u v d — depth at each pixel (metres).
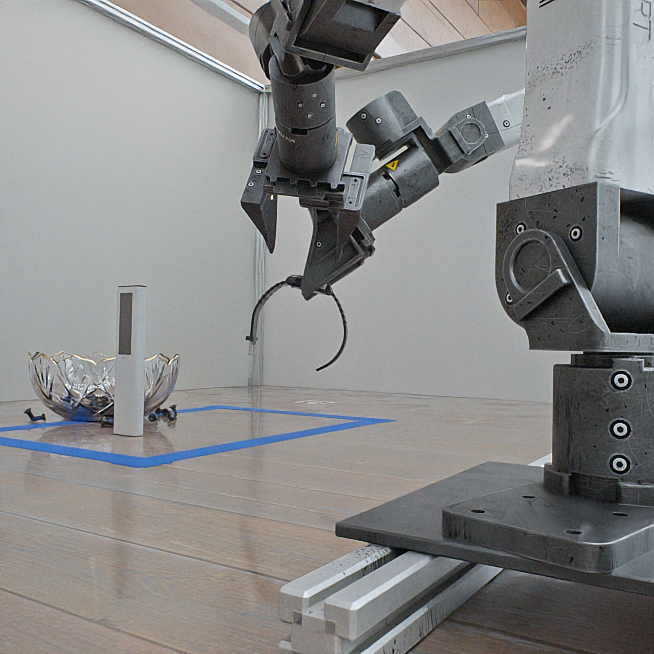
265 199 0.693
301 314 1.738
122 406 0.808
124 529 0.407
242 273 1.754
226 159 1.700
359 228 0.768
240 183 1.746
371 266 1.635
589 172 0.307
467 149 0.773
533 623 0.280
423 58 1.562
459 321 1.514
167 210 1.530
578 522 0.260
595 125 0.311
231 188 1.716
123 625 0.271
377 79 1.641
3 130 1.197
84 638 0.258
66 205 1.306
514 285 0.331
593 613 0.292
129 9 1.544
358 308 1.650
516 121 0.800
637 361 0.295
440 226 1.544
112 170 1.399
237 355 1.739
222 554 0.363
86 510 0.451
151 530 0.406
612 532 0.247
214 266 1.664
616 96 0.314
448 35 3.127
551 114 0.333
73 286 1.321
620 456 0.295
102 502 0.474
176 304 1.555
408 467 0.631
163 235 1.520
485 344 1.481
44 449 0.693
